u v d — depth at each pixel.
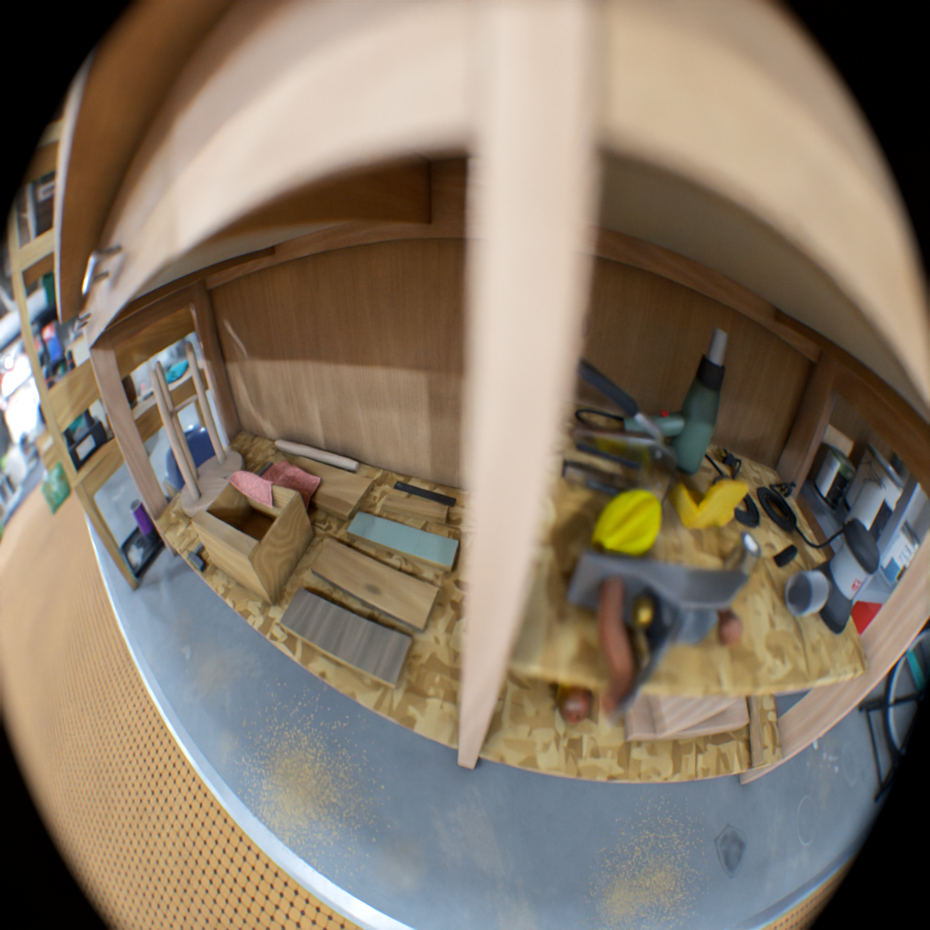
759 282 0.216
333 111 0.071
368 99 0.067
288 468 0.841
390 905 0.298
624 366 0.571
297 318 0.766
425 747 0.539
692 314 0.456
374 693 0.473
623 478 0.416
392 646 0.523
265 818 0.364
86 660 0.371
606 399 0.621
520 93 0.058
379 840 0.390
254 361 0.906
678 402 0.555
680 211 0.145
